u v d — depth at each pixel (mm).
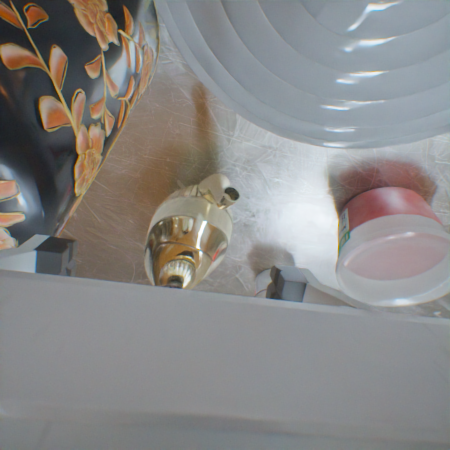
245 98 236
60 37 145
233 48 215
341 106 231
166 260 326
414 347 73
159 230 330
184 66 298
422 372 65
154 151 366
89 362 52
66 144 146
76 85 152
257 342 65
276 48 211
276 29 204
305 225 410
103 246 496
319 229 411
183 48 219
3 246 154
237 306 77
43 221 151
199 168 373
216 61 222
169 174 385
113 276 547
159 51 292
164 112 332
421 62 205
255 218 414
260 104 238
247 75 225
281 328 71
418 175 340
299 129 247
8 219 141
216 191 271
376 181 352
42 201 143
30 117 124
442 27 191
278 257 458
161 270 330
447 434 52
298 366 60
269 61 217
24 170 130
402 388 59
